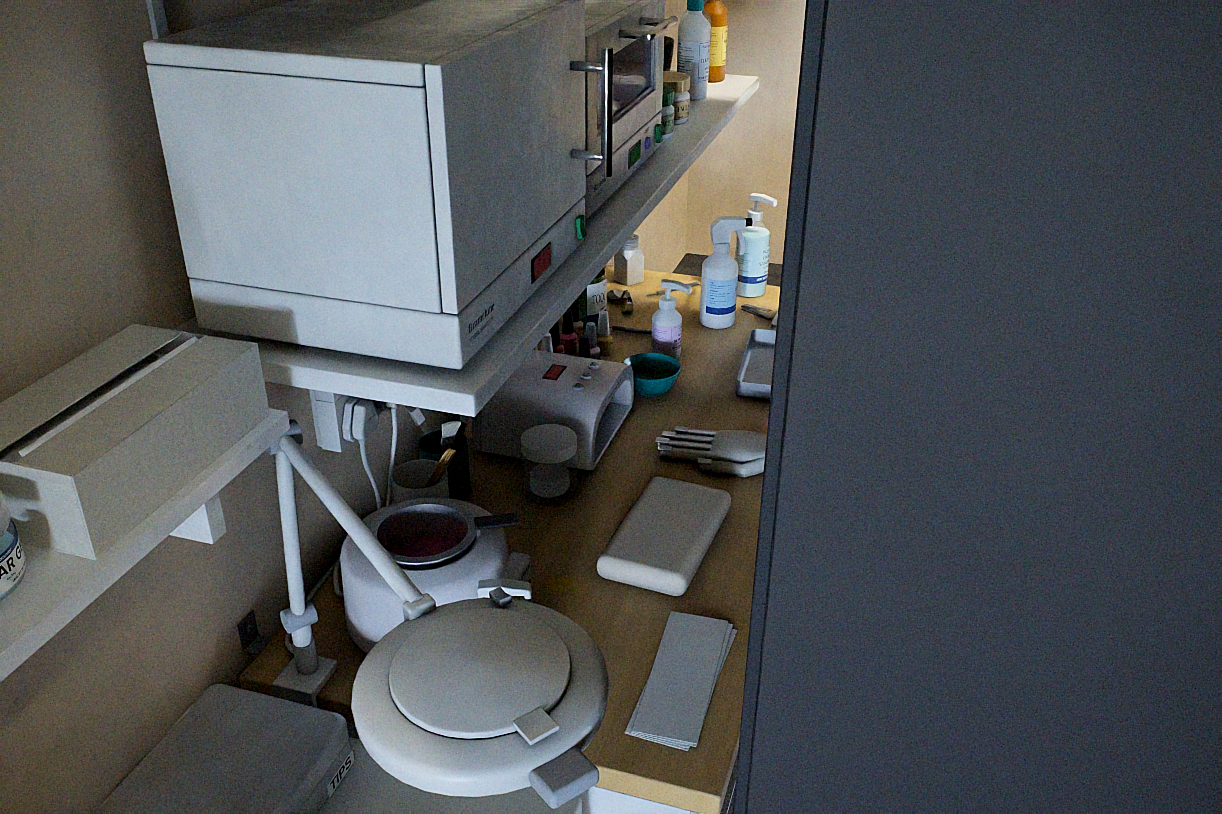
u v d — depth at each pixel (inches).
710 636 49.91
